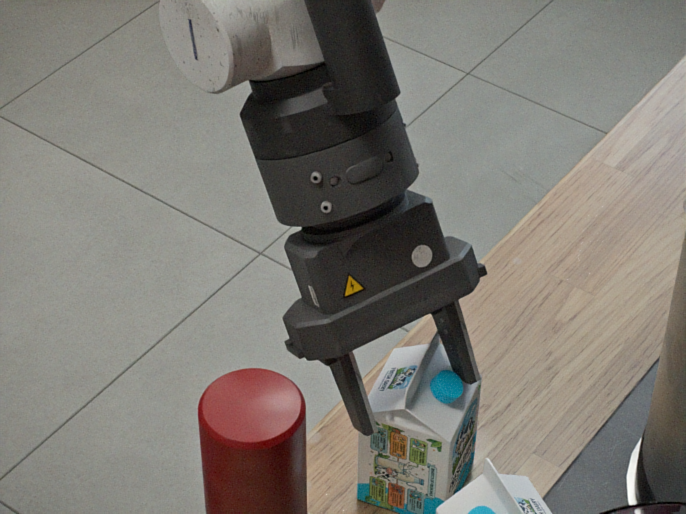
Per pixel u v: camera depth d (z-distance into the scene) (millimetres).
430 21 3034
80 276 2516
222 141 2765
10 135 2773
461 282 949
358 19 852
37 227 2599
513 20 3039
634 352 1140
